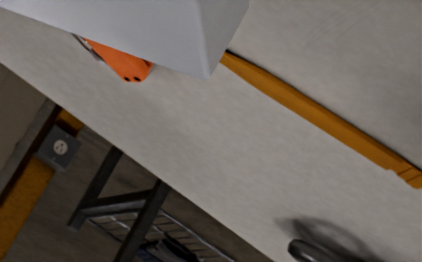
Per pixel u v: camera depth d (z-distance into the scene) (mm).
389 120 445
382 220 542
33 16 269
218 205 640
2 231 2199
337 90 443
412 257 568
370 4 376
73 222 2504
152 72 514
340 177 520
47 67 572
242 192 601
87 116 610
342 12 389
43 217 4538
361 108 447
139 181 3508
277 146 522
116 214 2371
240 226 655
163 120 562
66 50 540
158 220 3794
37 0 259
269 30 426
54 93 602
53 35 531
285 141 513
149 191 2214
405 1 364
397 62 401
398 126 446
